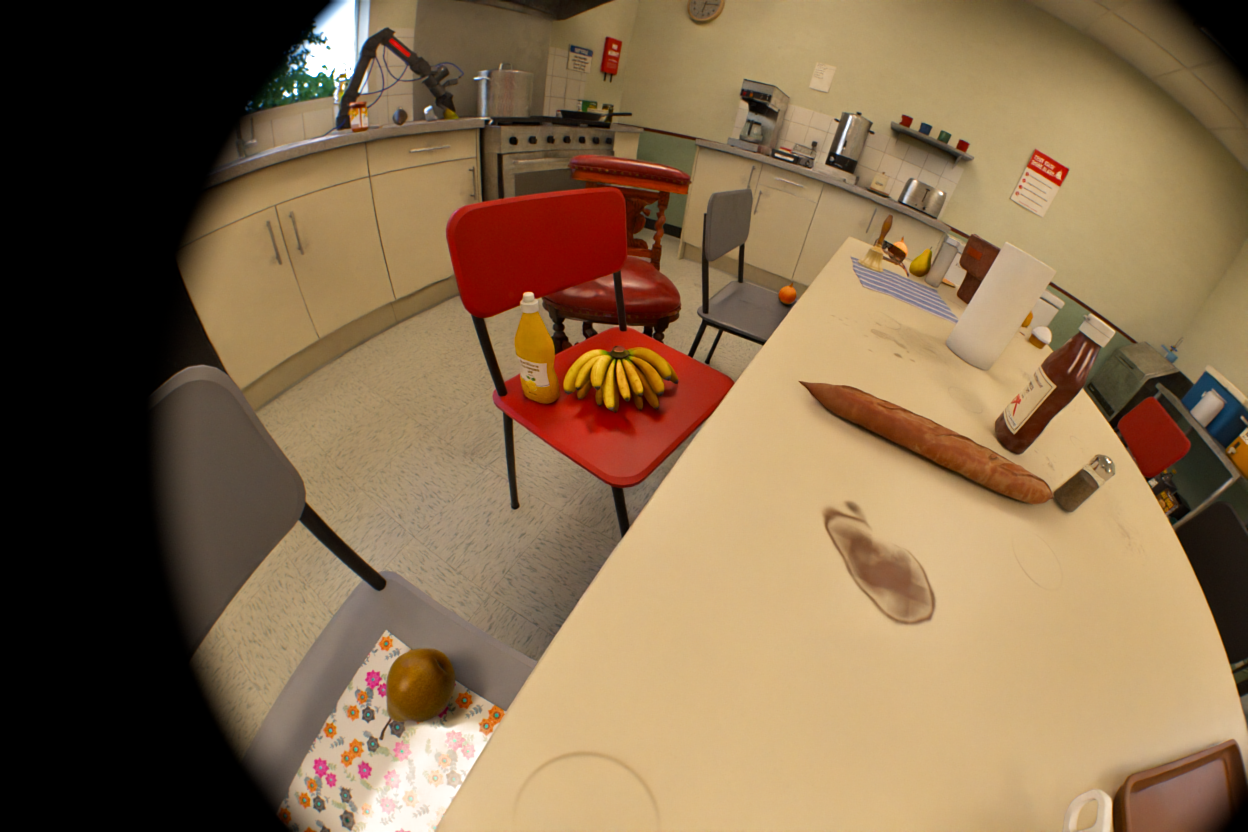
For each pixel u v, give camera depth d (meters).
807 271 2.448
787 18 1.757
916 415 0.376
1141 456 0.967
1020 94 1.627
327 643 0.269
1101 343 0.335
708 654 0.188
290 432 0.788
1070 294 2.321
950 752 0.171
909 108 1.964
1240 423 1.258
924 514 0.315
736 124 2.368
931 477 0.356
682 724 0.158
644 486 1.131
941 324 0.779
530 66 1.533
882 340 0.585
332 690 0.238
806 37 1.824
